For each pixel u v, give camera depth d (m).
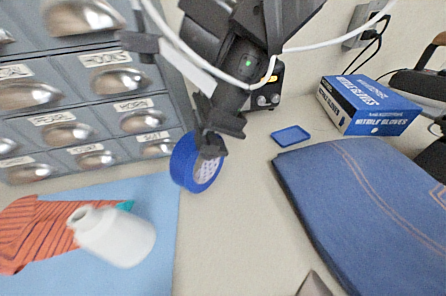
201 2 0.136
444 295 0.128
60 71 0.223
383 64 0.557
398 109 0.304
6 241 0.243
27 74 0.217
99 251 0.164
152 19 0.231
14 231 0.254
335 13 0.420
